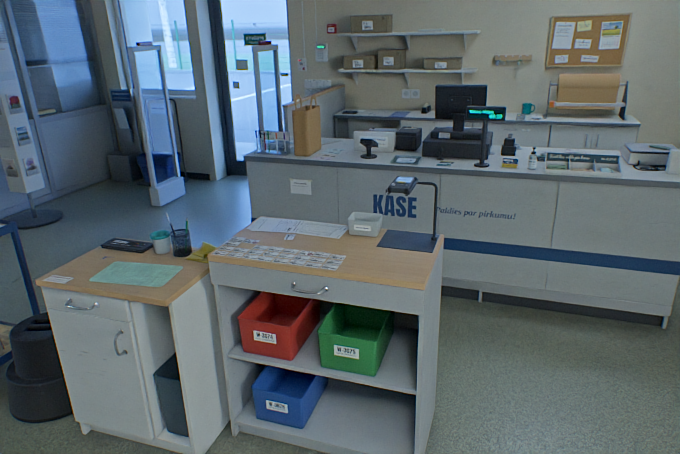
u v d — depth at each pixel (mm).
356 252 1976
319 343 2033
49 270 3978
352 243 2058
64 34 5644
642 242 2903
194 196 5618
